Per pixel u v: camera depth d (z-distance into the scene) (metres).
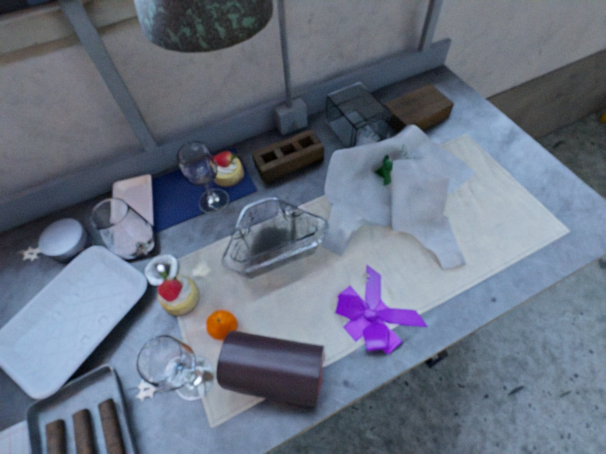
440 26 1.087
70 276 0.768
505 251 0.784
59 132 0.802
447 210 0.843
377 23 0.973
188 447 0.612
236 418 0.632
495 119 1.000
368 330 0.690
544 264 0.766
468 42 1.200
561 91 1.789
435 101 0.974
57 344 0.705
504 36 1.262
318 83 1.037
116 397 0.654
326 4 0.864
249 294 0.752
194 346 0.699
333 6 0.876
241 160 0.948
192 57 0.812
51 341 0.709
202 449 0.610
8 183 0.837
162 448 0.612
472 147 0.947
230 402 0.645
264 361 0.577
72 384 0.649
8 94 0.700
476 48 1.242
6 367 0.655
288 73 0.858
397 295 0.737
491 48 1.279
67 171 0.883
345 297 0.711
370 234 0.818
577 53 1.580
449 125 0.994
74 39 0.681
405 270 0.768
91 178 0.860
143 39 0.737
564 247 0.785
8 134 0.755
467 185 0.881
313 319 0.719
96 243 0.833
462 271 0.762
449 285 0.747
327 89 0.991
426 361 0.999
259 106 0.944
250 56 0.875
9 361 0.670
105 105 0.803
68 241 0.768
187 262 0.797
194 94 0.883
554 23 1.338
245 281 0.768
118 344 0.708
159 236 0.837
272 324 0.717
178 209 0.872
